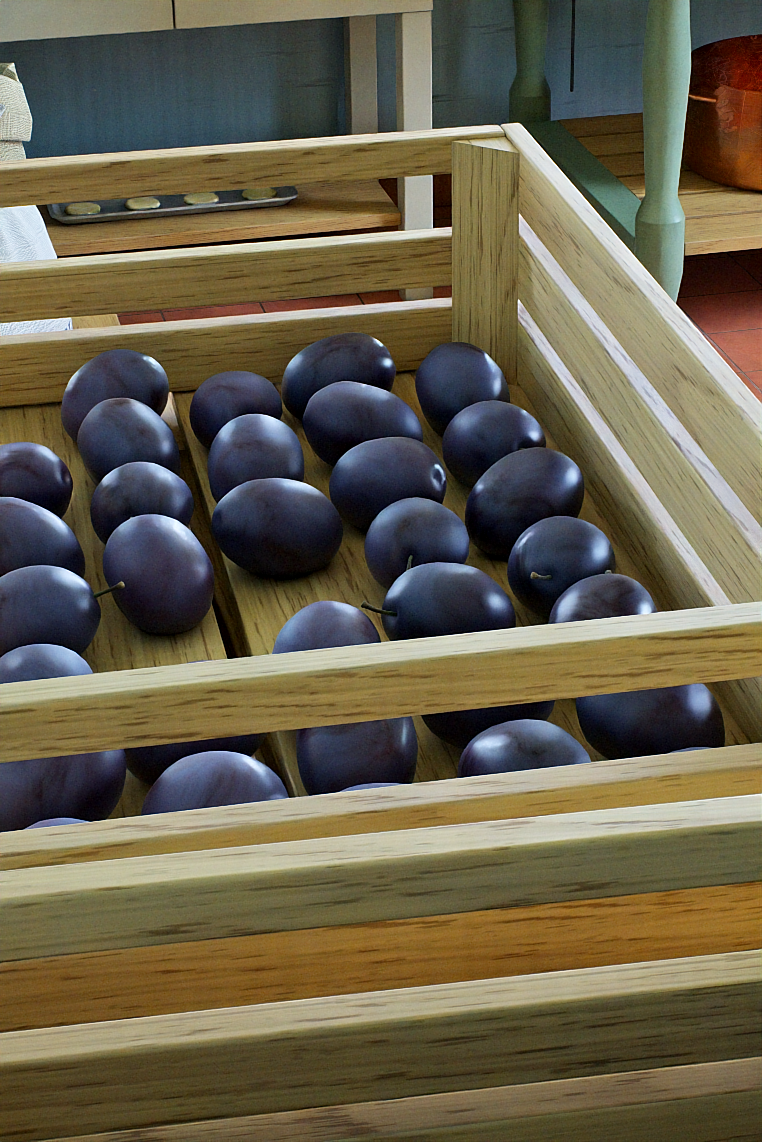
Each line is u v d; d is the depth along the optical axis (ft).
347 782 2.204
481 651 1.874
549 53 12.898
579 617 2.416
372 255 3.139
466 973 2.007
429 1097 1.758
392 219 11.650
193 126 12.636
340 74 12.690
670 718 2.257
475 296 3.164
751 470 2.263
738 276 12.080
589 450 2.845
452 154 3.097
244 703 1.850
